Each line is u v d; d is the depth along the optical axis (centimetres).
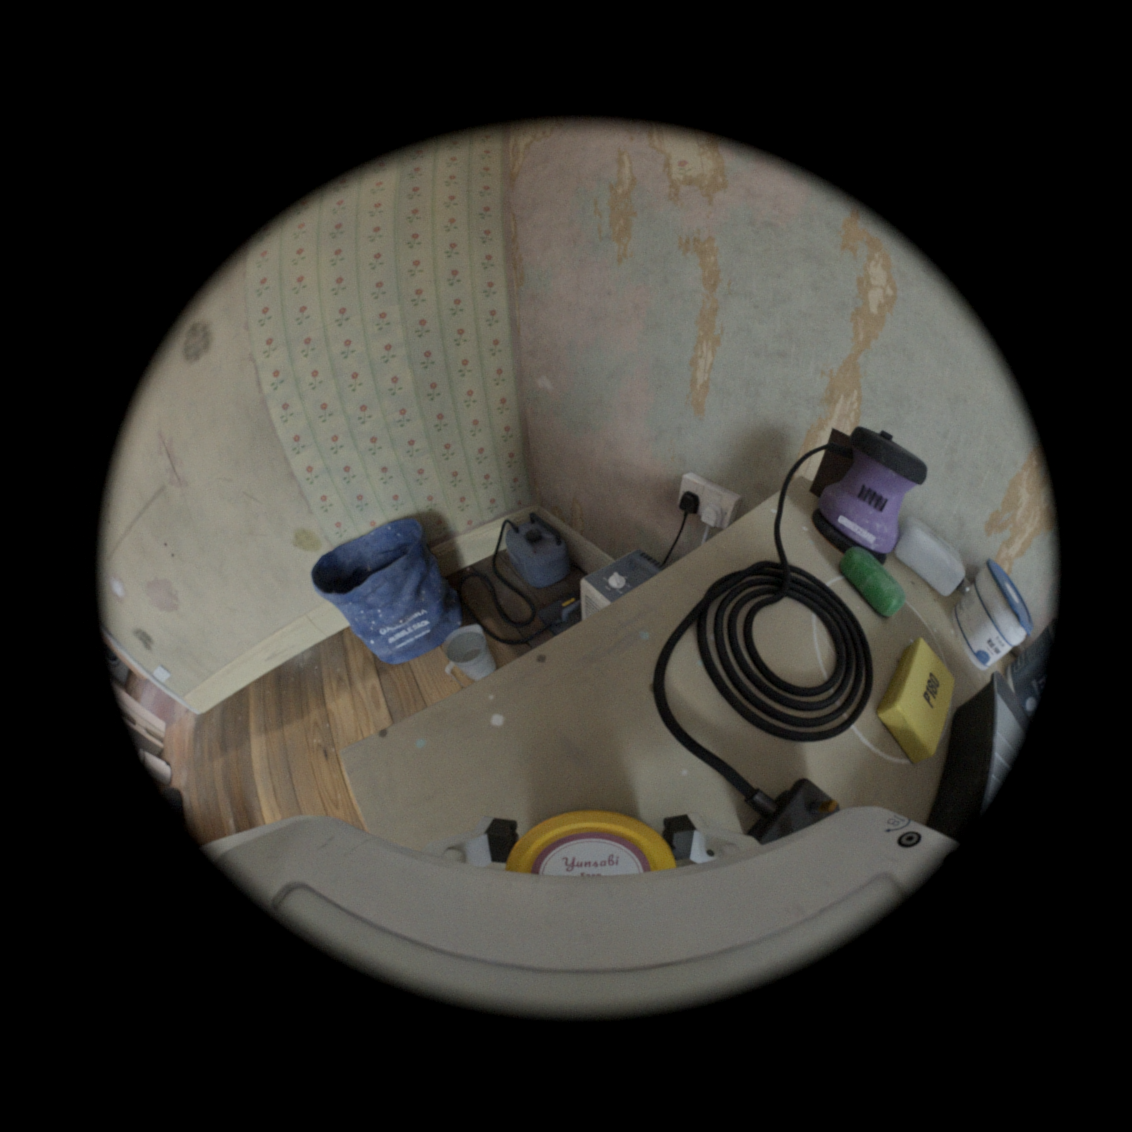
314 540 84.7
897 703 10.1
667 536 84.0
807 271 17.1
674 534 81.2
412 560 82.5
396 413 80.9
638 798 11.5
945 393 11.6
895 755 8.9
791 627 18.8
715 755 11.8
